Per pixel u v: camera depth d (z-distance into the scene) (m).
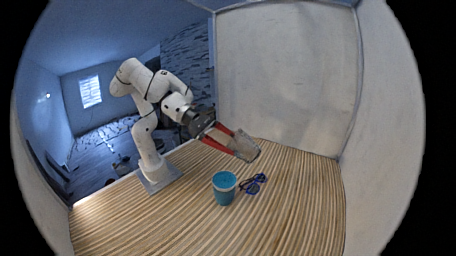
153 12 1.162
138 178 0.489
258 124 0.813
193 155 0.687
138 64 0.311
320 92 0.488
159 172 0.465
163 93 0.370
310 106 0.554
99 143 2.176
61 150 1.104
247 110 0.833
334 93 0.435
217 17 0.677
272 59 0.600
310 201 0.328
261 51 0.616
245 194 0.429
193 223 0.316
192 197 0.423
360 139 0.287
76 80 2.095
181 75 2.621
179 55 2.447
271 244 0.219
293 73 0.556
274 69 0.618
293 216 0.294
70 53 0.868
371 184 0.126
